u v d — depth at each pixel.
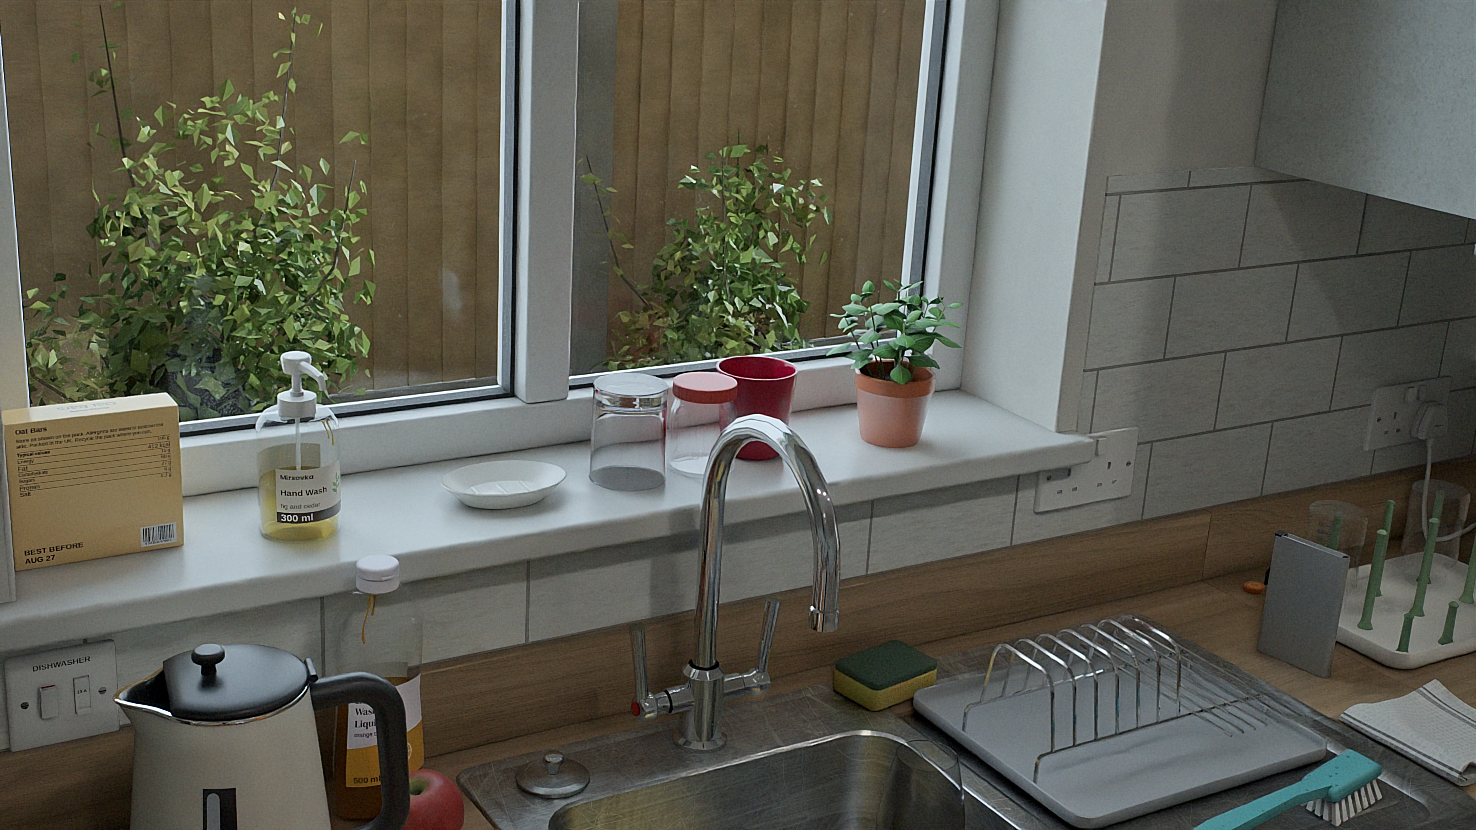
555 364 1.829
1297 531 2.247
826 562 1.479
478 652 1.679
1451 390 2.350
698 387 1.772
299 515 1.567
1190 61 1.933
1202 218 2.012
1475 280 2.306
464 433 1.798
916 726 1.790
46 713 1.467
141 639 1.500
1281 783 1.725
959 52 1.984
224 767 1.292
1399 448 2.330
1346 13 1.898
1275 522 2.219
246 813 1.305
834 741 1.750
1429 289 2.262
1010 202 2.016
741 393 1.819
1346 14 1.898
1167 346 2.045
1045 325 1.990
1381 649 1.977
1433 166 1.829
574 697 1.735
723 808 1.696
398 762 1.401
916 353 1.965
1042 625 2.029
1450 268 2.271
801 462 1.493
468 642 1.670
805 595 1.852
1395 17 1.847
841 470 1.838
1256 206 2.052
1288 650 1.969
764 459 1.850
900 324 1.859
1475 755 1.771
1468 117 1.788
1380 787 1.729
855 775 1.771
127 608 1.452
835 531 1.480
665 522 1.708
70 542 1.505
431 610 1.639
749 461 1.848
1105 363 2.001
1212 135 1.985
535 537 1.636
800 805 1.746
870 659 1.840
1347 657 1.996
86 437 1.486
